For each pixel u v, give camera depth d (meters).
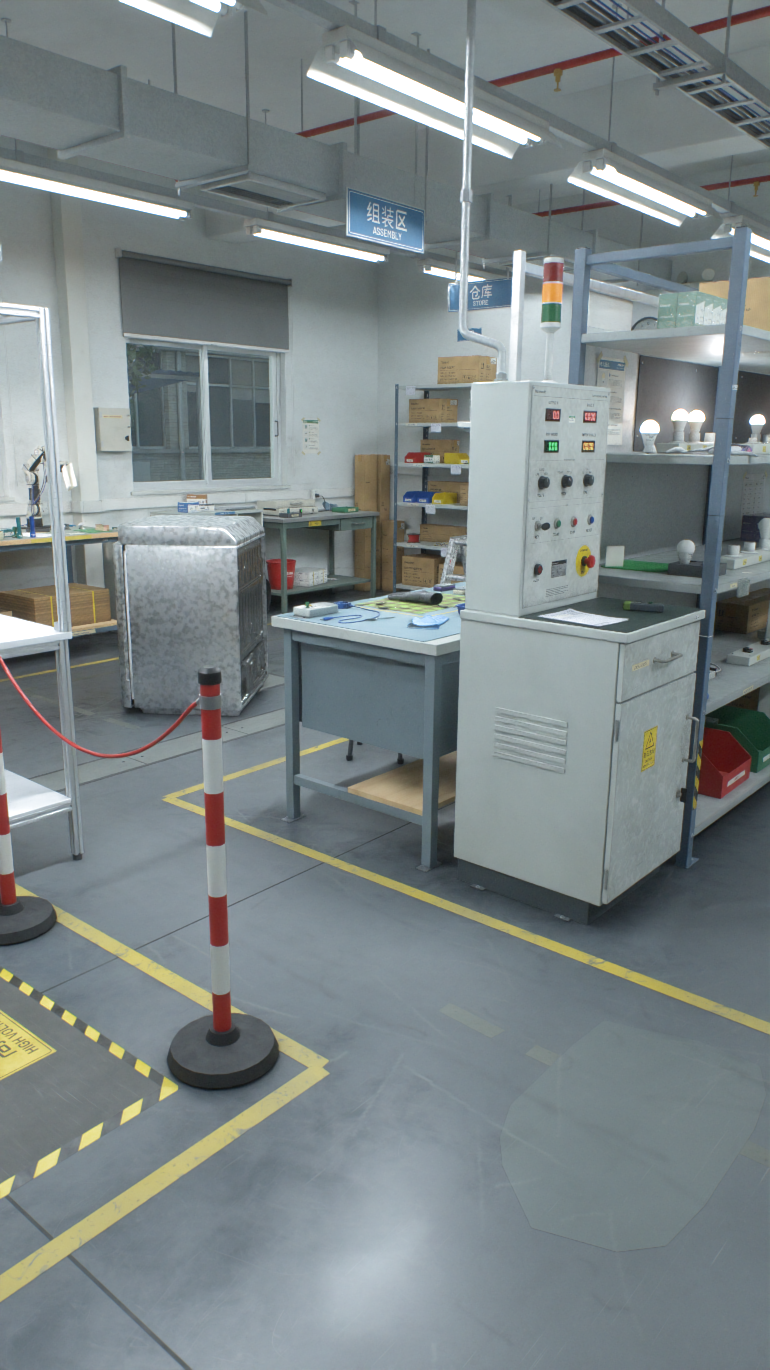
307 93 5.350
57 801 3.203
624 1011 2.451
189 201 5.316
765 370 4.310
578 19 3.159
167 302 7.162
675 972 2.633
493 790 3.003
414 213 4.723
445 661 3.121
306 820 3.657
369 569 9.134
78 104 3.451
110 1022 2.385
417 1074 2.200
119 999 2.483
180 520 5.125
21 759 4.318
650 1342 1.551
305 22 4.437
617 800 2.749
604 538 3.580
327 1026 2.377
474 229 5.279
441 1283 1.656
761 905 3.018
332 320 8.500
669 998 2.510
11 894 2.816
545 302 2.854
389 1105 2.097
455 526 8.622
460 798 3.095
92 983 2.554
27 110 3.372
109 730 4.756
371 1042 2.315
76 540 6.124
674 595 4.151
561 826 2.864
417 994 2.517
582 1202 1.834
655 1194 1.855
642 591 3.903
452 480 8.733
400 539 9.091
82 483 6.763
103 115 3.530
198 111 3.831
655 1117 2.066
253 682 5.249
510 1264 1.695
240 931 2.830
